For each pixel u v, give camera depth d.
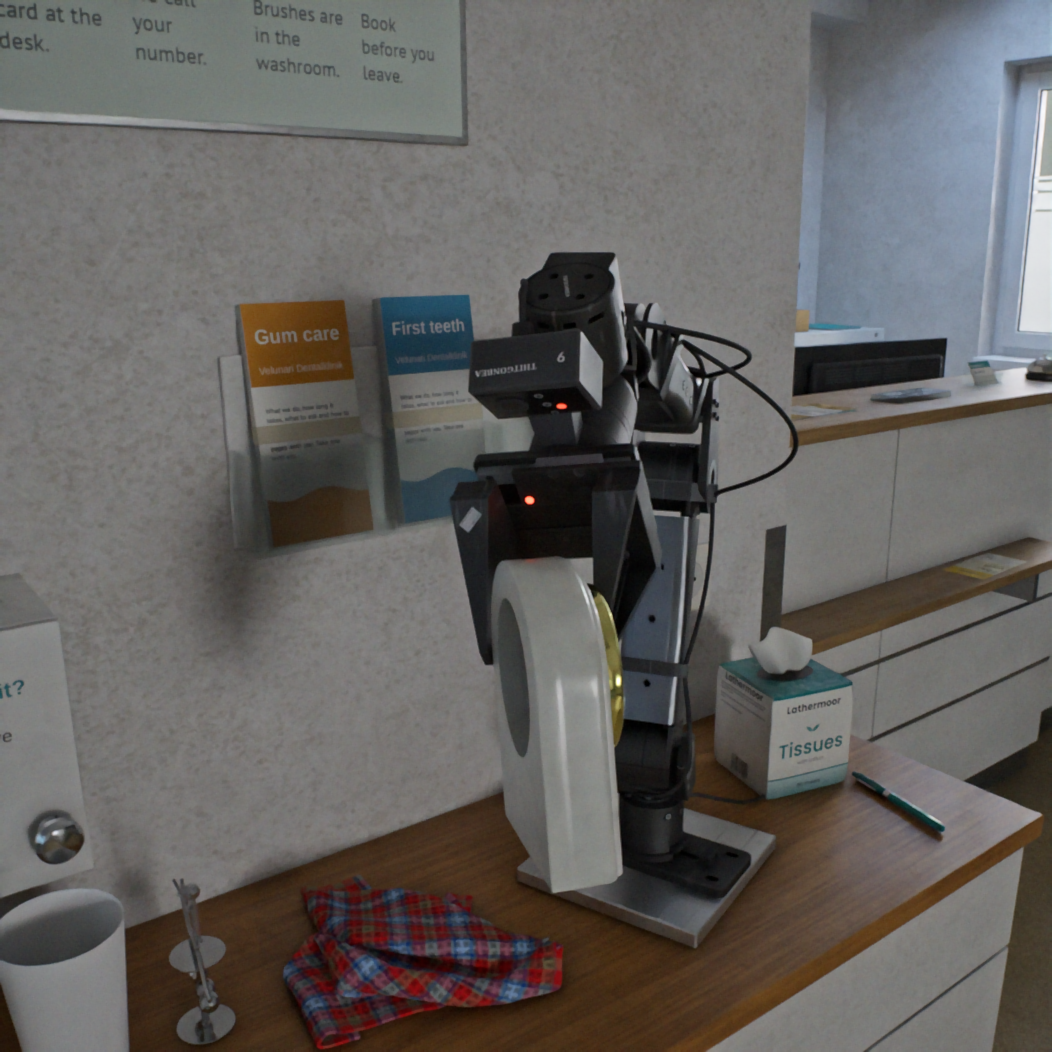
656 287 1.169
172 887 0.965
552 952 0.866
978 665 2.553
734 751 1.211
